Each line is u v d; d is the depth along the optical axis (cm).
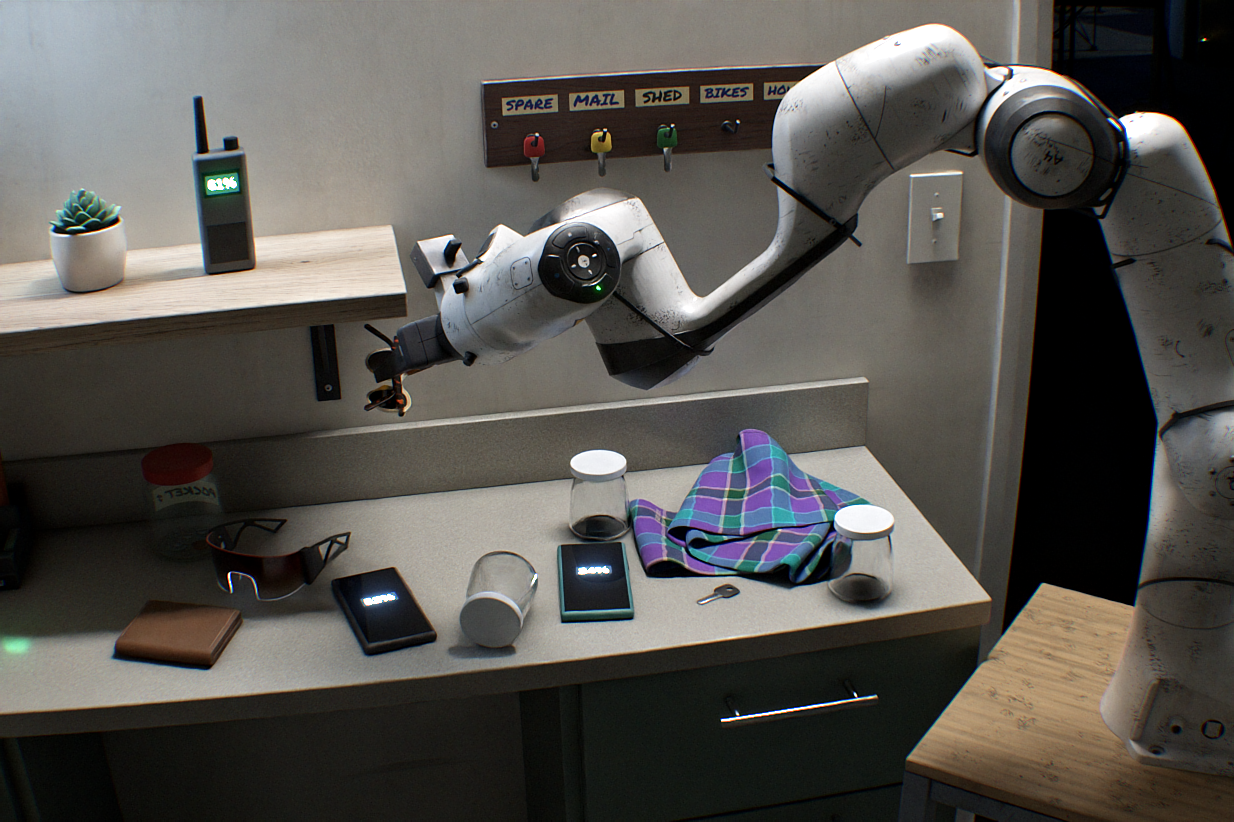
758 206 173.5
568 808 154.6
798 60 167.5
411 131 162.2
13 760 139.8
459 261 138.1
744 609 151.1
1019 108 112.7
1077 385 429.2
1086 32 1049.4
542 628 148.8
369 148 162.0
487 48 160.3
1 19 147.9
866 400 184.0
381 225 165.7
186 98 155.7
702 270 175.3
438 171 164.6
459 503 174.8
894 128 118.9
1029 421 406.4
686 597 153.7
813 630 147.7
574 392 178.2
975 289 183.3
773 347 181.0
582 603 151.1
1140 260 120.1
